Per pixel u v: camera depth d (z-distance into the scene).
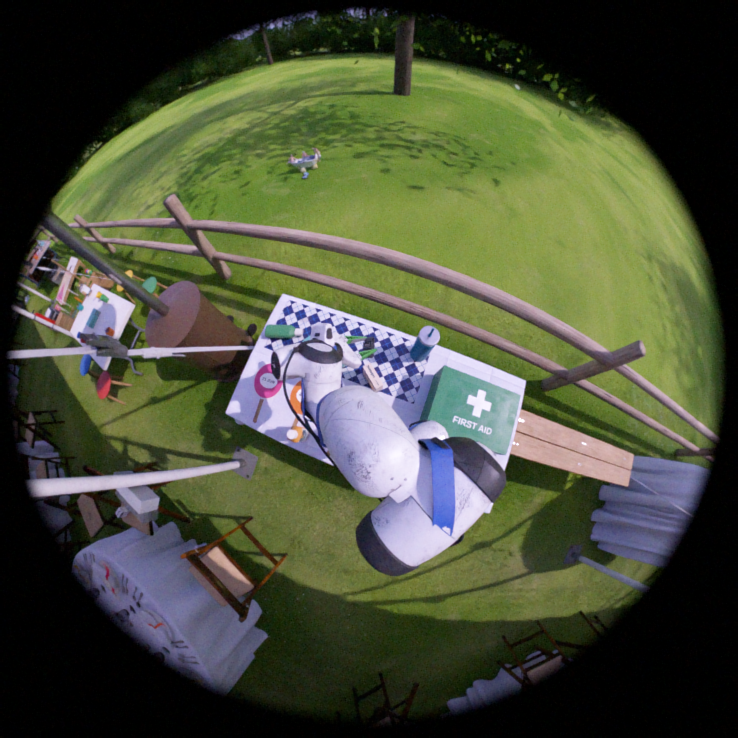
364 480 0.250
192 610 0.765
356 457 0.258
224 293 1.956
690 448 1.120
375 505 1.528
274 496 1.539
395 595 1.319
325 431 0.324
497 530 1.441
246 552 1.403
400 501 0.259
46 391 1.710
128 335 1.900
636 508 0.999
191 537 1.404
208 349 0.927
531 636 0.969
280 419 0.961
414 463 0.265
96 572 0.576
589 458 1.141
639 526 0.846
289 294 1.938
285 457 1.607
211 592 0.919
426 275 1.131
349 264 2.024
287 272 1.615
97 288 1.474
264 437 1.652
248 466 1.589
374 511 0.288
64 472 1.421
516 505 1.488
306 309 1.089
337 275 1.982
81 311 1.412
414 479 0.263
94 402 1.693
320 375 0.530
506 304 1.073
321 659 1.094
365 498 1.542
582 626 0.983
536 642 1.015
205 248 1.585
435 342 0.822
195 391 1.740
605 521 1.202
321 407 0.367
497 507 1.493
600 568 0.924
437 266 1.109
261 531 1.460
